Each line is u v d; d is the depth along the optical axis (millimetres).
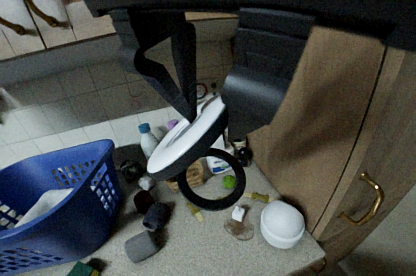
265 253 307
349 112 193
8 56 215
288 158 384
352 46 166
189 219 426
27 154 570
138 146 700
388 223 495
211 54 601
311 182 304
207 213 440
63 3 208
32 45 219
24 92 471
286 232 282
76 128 586
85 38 240
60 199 462
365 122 173
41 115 523
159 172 88
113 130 636
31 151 570
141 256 305
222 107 95
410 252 426
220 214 431
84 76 512
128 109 615
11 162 564
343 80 191
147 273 292
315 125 267
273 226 300
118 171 705
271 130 449
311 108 269
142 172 667
